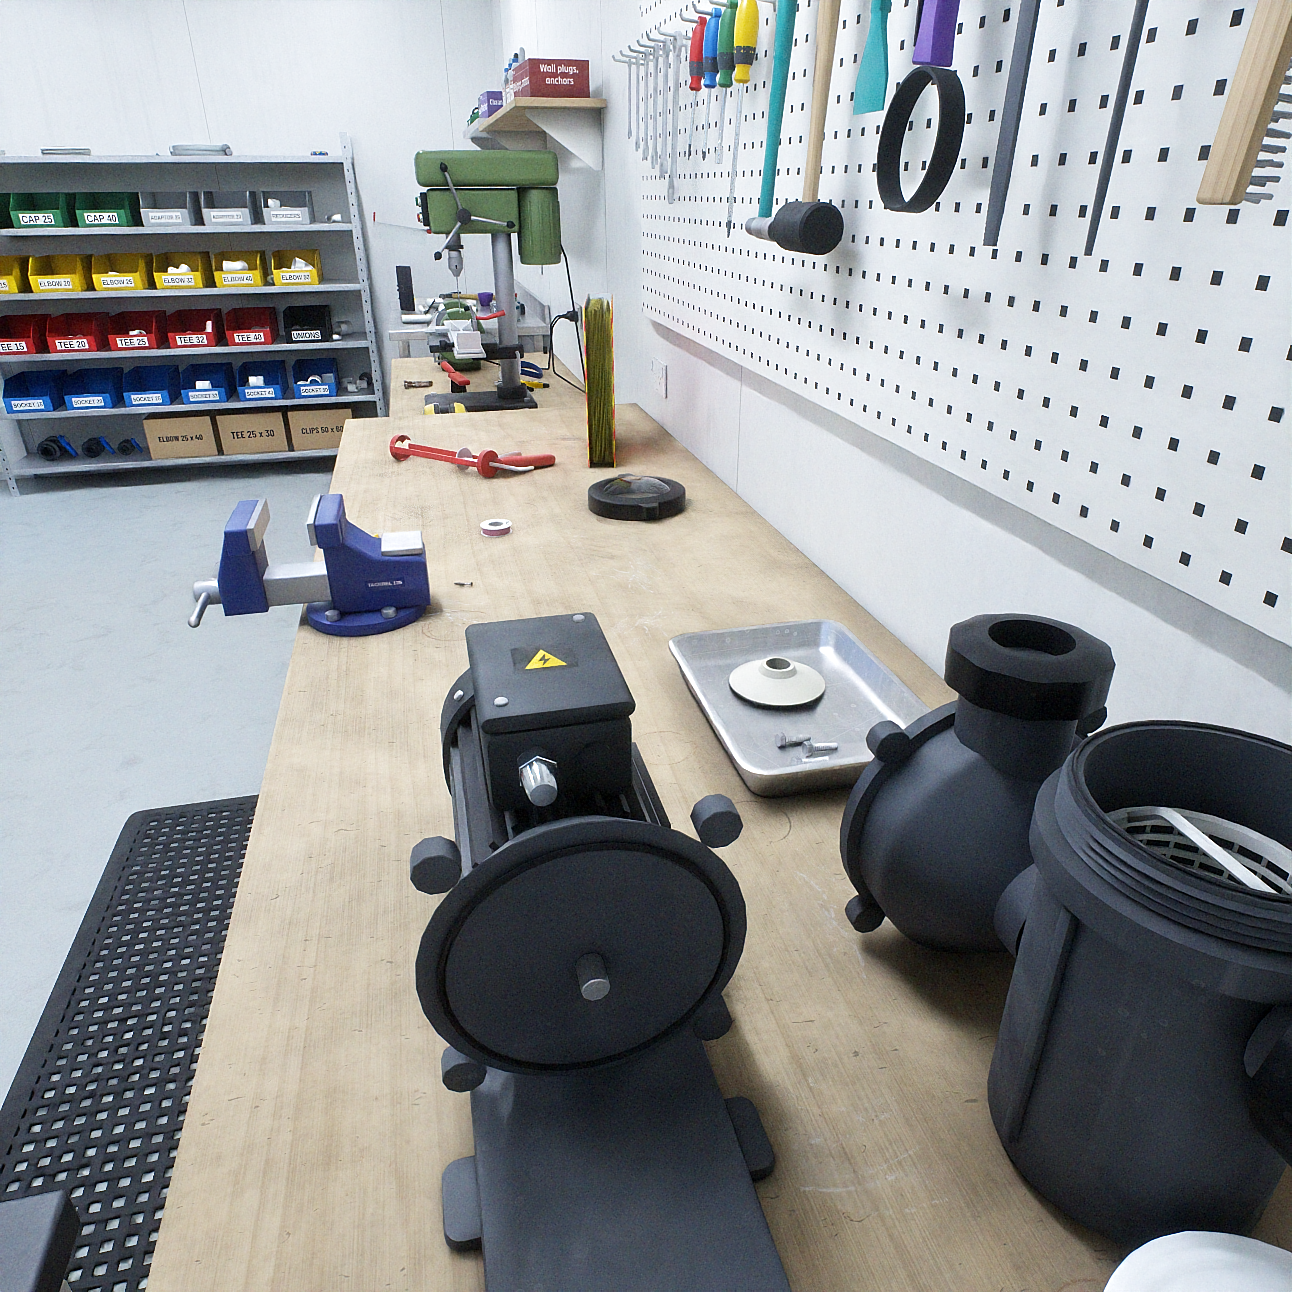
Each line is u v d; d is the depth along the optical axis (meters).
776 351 1.392
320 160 4.389
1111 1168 0.464
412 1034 0.618
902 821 0.593
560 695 0.527
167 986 1.798
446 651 1.129
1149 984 0.414
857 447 1.217
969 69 0.855
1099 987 0.436
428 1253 0.491
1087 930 0.435
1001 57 0.809
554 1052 0.534
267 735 2.640
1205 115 0.613
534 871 0.471
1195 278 0.636
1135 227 0.683
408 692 1.038
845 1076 0.586
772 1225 0.503
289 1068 0.594
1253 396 0.602
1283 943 0.379
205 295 4.847
